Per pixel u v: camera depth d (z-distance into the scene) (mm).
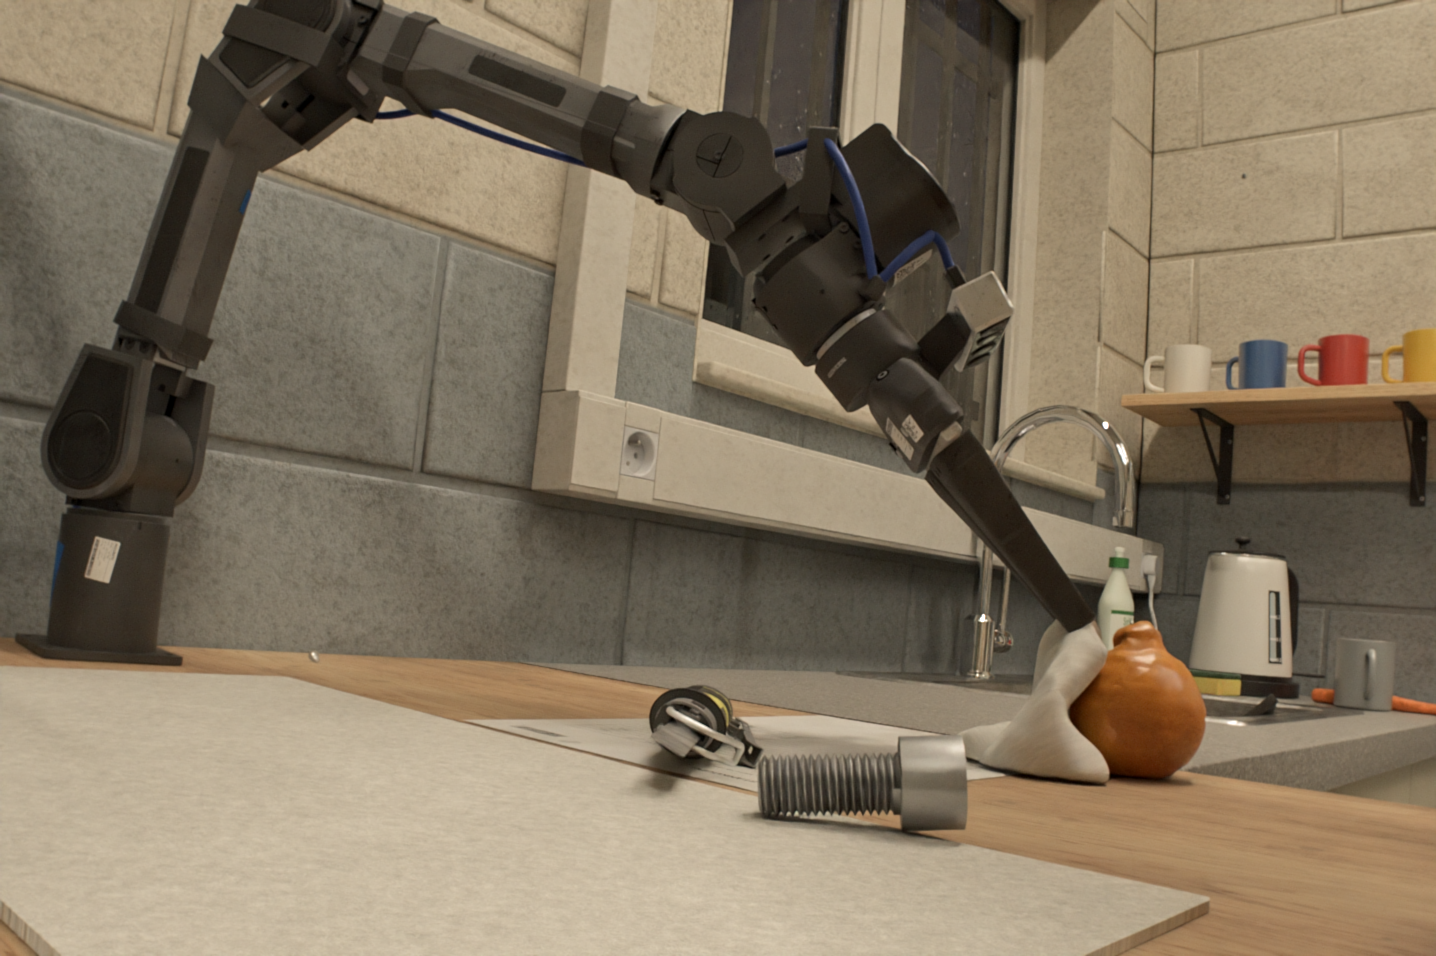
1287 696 1651
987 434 2033
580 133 645
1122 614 1709
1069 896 289
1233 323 2001
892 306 1874
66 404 645
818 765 361
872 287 600
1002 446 1503
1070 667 561
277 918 209
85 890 210
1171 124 2122
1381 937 277
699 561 1214
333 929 207
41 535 737
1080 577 1779
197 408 713
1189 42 2114
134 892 213
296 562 877
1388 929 285
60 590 648
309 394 884
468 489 1001
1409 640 1743
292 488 874
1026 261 2034
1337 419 1832
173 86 799
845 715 807
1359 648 1495
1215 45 2082
